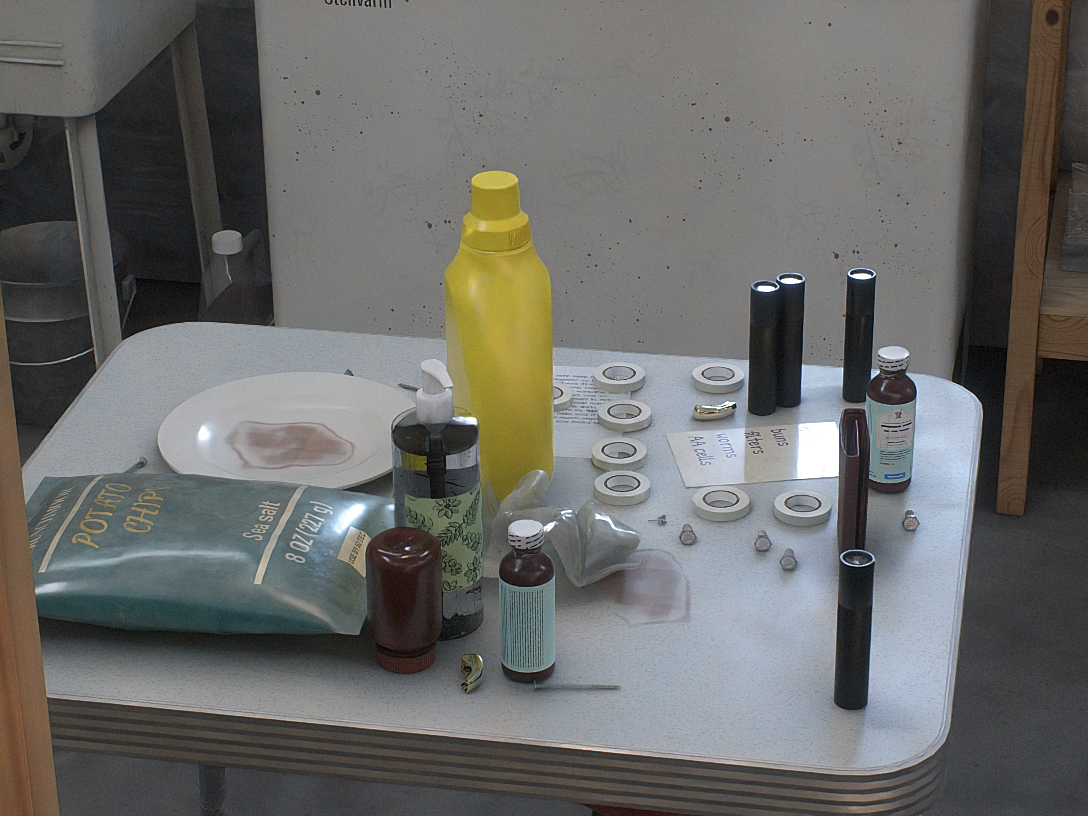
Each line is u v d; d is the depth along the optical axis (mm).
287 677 2019
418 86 3571
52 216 4489
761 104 3477
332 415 2392
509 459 2210
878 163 3478
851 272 2376
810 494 2245
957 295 3651
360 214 3673
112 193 4445
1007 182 4099
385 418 2365
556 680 2010
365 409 2386
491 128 3574
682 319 3637
